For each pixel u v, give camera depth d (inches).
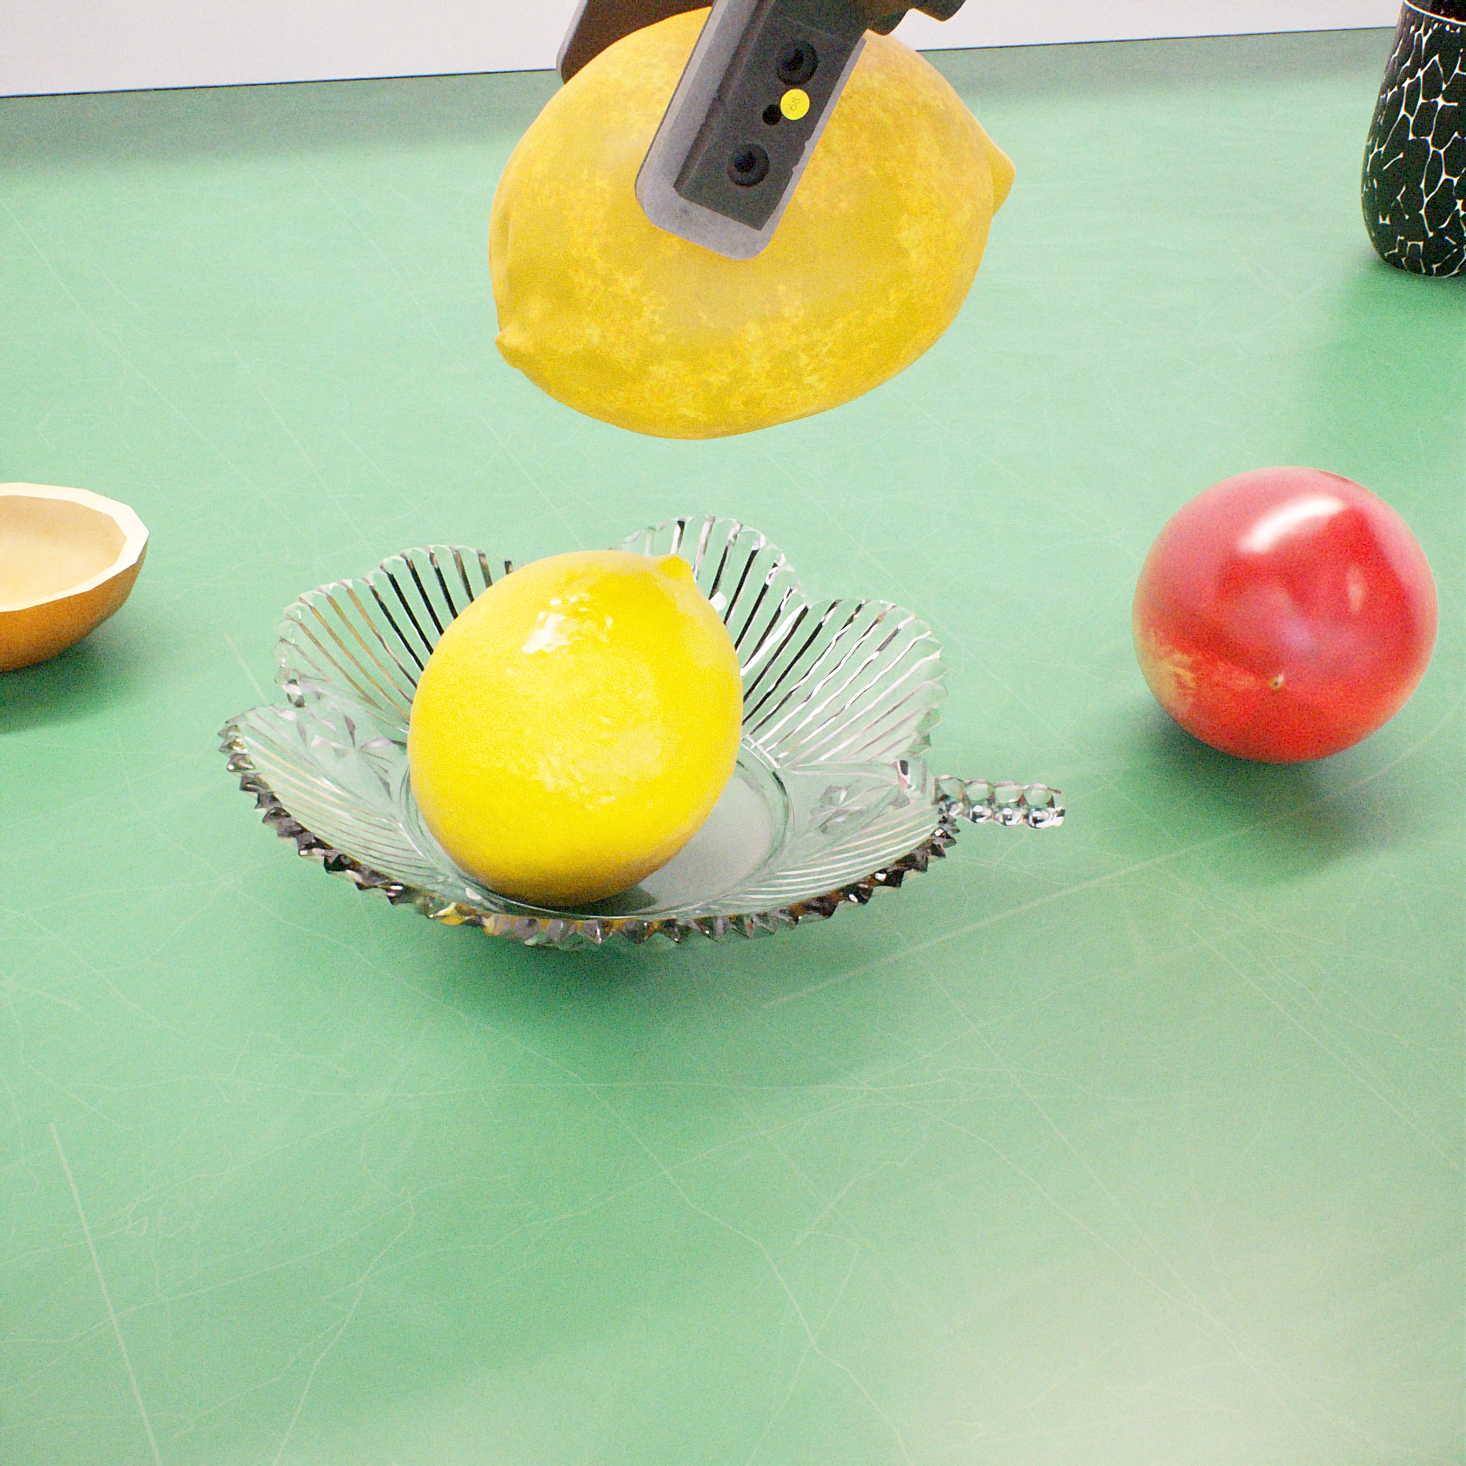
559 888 13.91
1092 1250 12.57
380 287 26.16
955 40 41.21
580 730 13.24
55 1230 11.93
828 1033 14.13
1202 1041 14.45
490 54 35.98
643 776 13.43
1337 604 16.13
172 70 33.16
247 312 24.96
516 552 20.04
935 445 23.38
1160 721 18.34
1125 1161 13.30
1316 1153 13.54
